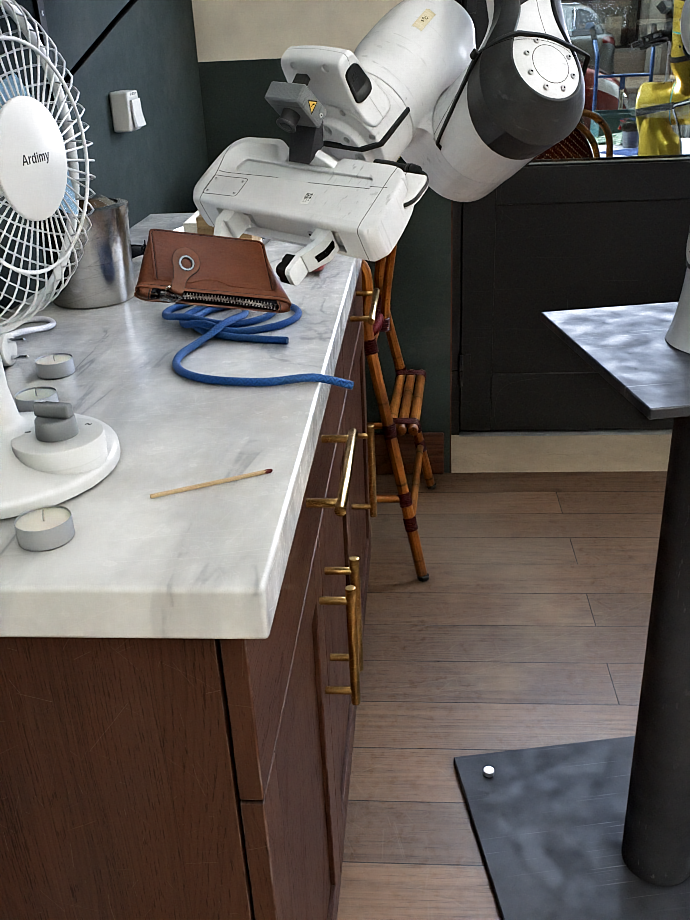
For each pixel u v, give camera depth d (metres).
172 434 0.783
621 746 1.592
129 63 1.681
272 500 0.663
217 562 0.588
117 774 0.661
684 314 1.000
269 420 0.802
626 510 2.382
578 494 2.474
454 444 2.807
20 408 0.834
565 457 2.689
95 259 1.141
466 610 2.004
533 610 1.993
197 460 0.732
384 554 2.234
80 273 1.144
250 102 2.232
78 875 0.711
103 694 0.629
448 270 2.376
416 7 0.790
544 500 2.452
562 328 1.096
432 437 2.573
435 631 1.939
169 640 0.605
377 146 0.753
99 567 0.589
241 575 0.573
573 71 0.725
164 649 0.608
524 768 1.554
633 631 1.910
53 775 0.666
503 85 0.711
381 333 2.463
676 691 1.184
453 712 1.707
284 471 0.707
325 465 1.101
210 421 0.806
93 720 0.640
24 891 0.724
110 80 1.577
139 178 1.735
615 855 1.384
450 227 2.328
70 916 0.733
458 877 1.375
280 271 0.708
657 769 1.249
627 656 1.835
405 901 1.341
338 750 1.311
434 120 0.799
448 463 2.618
